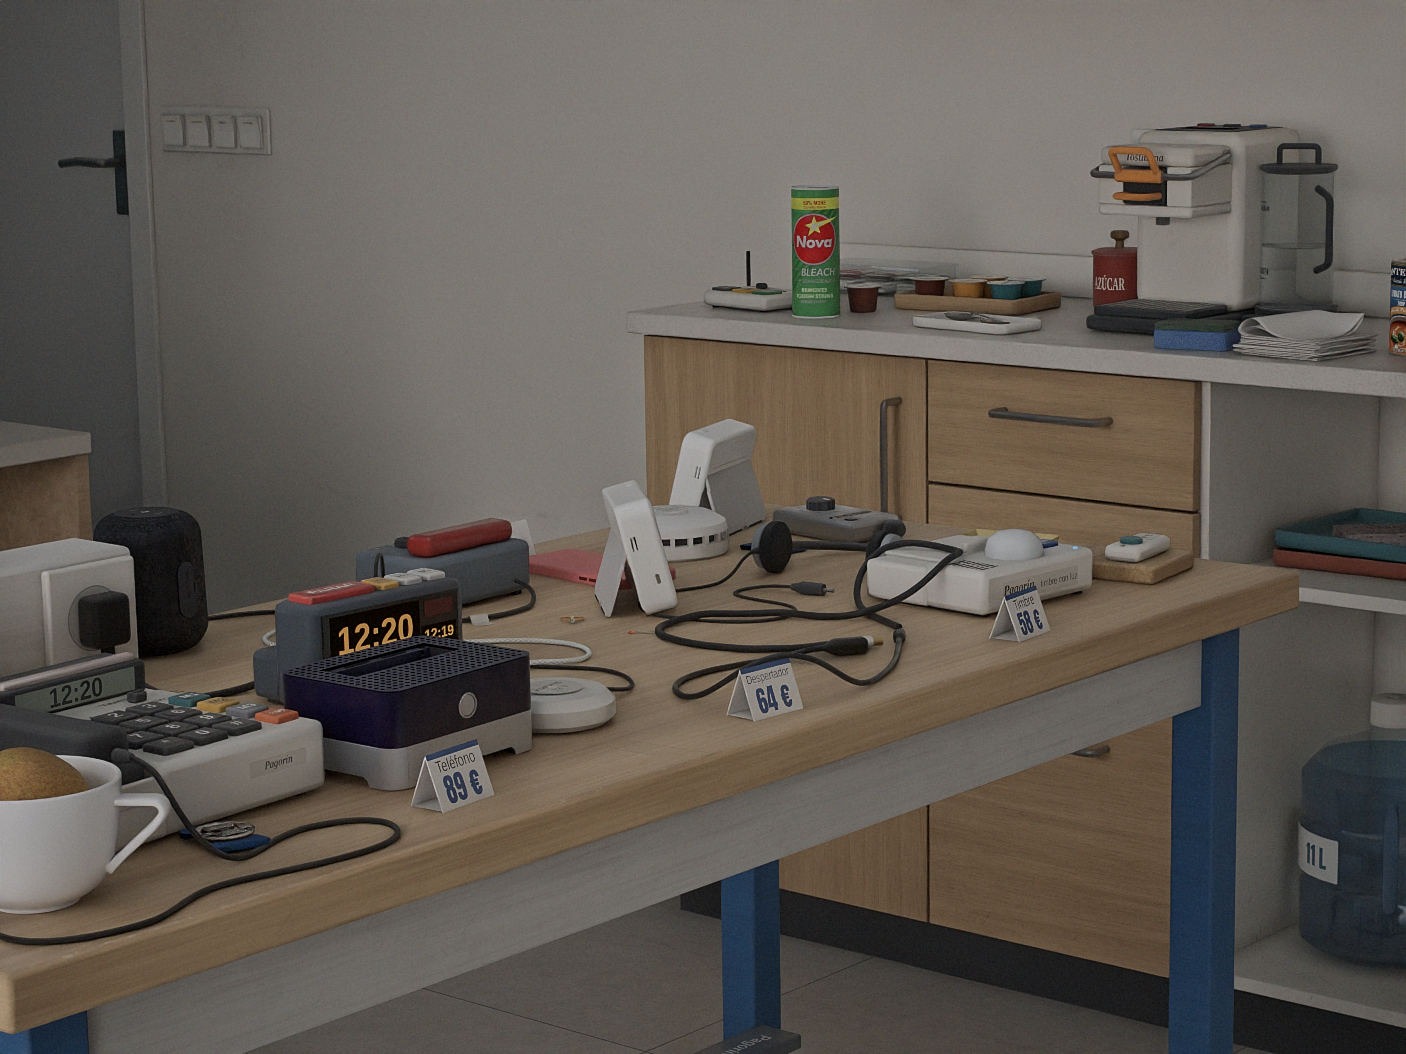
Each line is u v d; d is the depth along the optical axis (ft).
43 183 19.672
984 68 14.662
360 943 6.324
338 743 6.677
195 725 6.479
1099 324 13.015
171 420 18.989
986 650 7.890
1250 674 12.838
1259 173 13.026
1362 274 13.419
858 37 15.120
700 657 7.861
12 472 14.305
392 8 17.197
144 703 6.683
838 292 13.755
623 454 16.560
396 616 7.418
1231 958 9.044
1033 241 14.627
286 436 18.316
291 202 17.980
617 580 8.321
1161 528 12.519
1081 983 13.369
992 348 12.812
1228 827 8.948
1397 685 13.616
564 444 16.835
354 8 17.395
